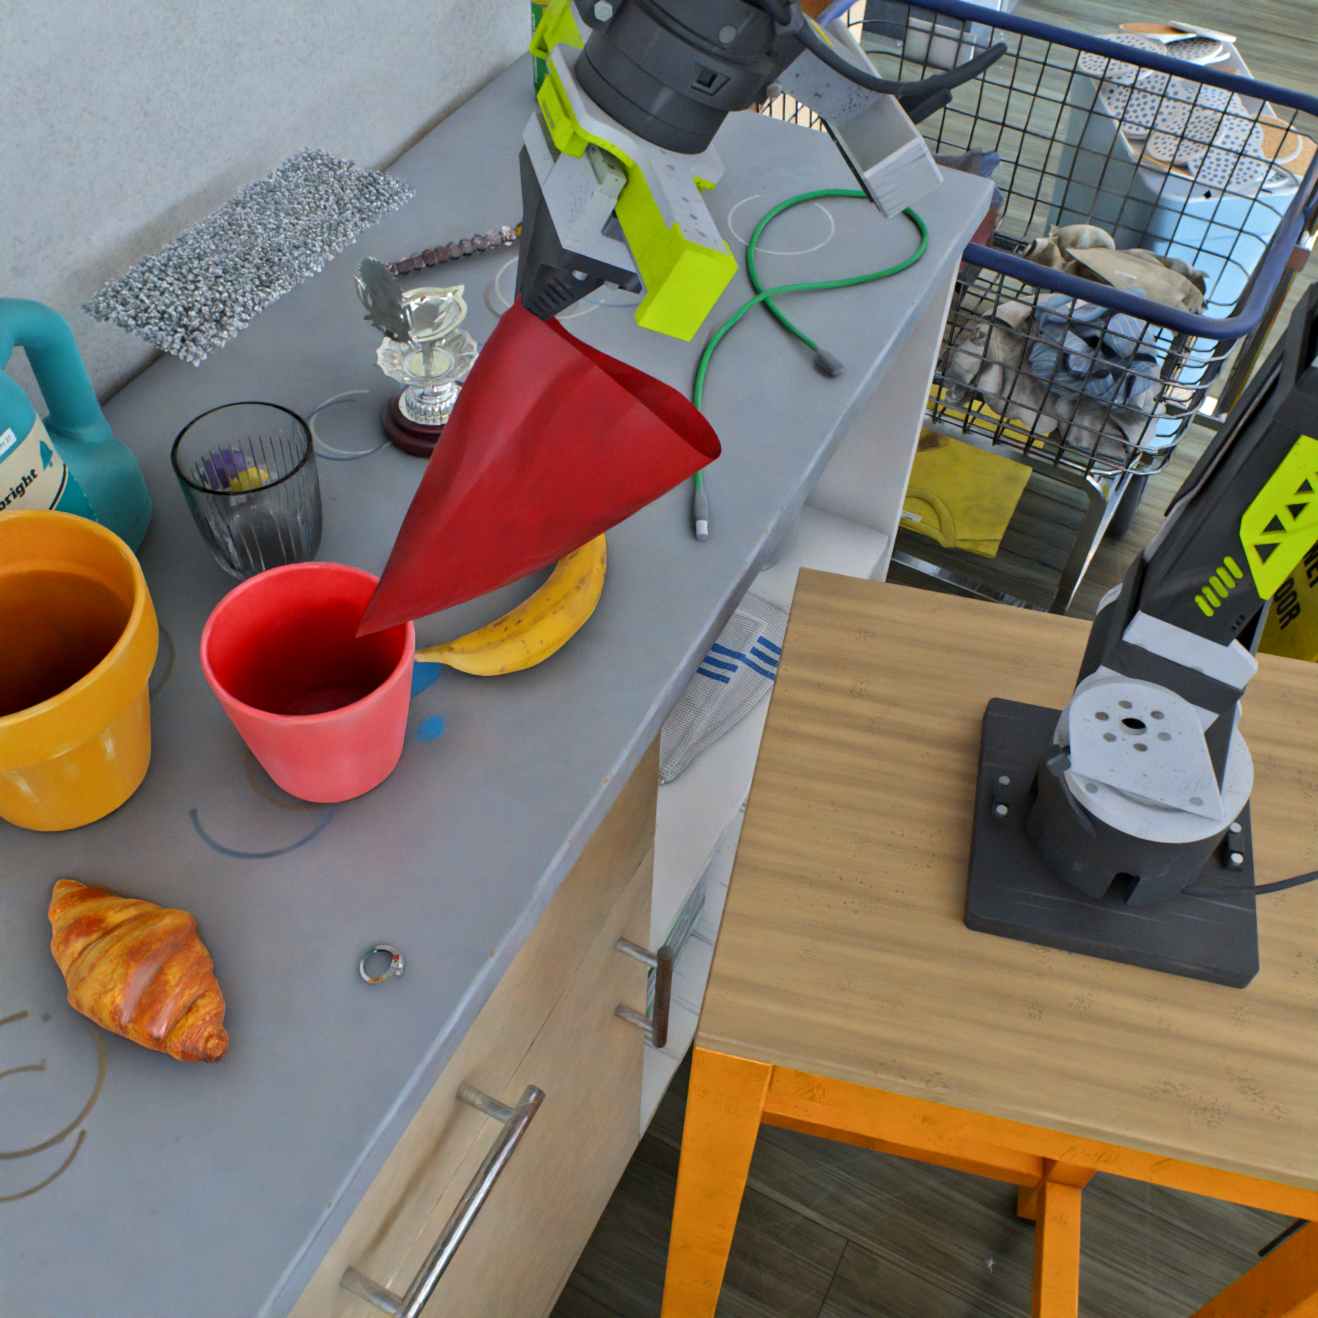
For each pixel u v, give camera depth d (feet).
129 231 3.077
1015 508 6.544
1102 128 6.543
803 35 1.522
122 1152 2.034
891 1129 4.613
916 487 6.564
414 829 2.406
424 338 2.810
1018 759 2.433
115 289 2.843
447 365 2.961
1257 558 1.697
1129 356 5.142
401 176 3.735
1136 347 4.775
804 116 9.067
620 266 1.648
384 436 3.060
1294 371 1.542
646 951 3.207
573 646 2.684
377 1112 2.083
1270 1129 2.066
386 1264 2.481
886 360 3.347
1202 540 1.716
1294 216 4.977
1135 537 7.094
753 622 4.477
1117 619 1.973
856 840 2.373
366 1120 2.075
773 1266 4.752
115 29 2.830
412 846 2.384
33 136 2.743
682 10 1.469
